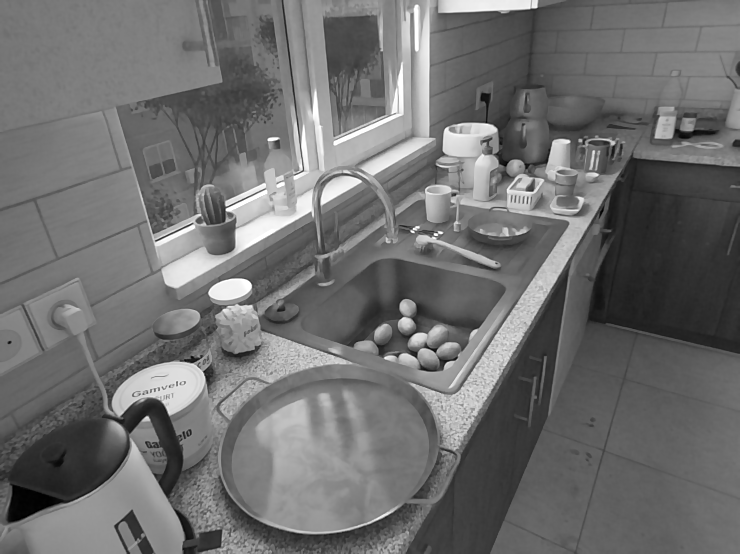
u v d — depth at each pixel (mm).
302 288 1286
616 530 1648
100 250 903
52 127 795
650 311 2388
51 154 802
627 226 2275
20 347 816
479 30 2089
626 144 2181
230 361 1051
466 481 1073
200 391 786
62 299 856
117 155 894
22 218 787
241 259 1161
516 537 1645
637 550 1589
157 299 1027
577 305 1943
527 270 1297
